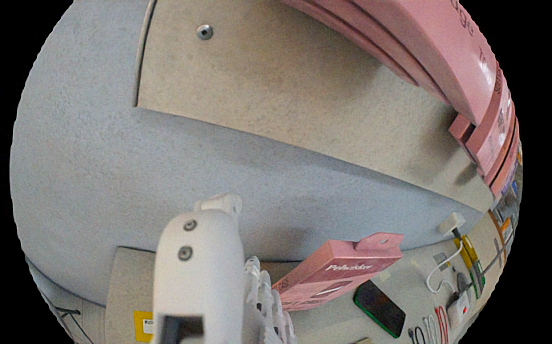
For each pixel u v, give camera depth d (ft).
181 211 0.622
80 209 0.538
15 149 0.255
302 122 0.403
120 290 0.567
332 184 0.653
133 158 0.455
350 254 0.429
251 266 0.453
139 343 0.443
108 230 0.641
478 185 0.937
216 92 0.332
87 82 0.297
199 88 0.321
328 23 0.216
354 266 0.467
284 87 0.346
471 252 2.074
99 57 0.273
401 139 0.482
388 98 0.389
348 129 0.433
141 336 0.470
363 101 0.388
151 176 0.505
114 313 0.482
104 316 1.866
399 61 0.198
